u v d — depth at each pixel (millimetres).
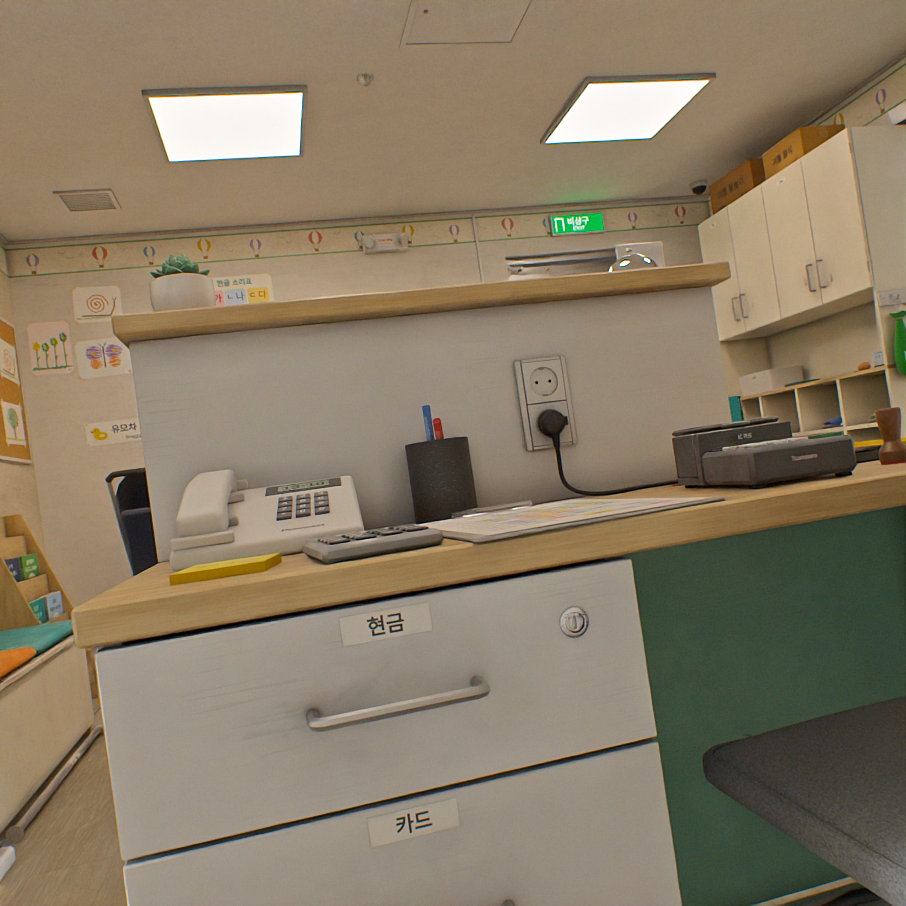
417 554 621
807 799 735
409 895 605
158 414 982
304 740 594
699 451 884
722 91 3723
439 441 961
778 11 3079
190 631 860
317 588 602
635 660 655
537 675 636
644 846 648
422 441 1053
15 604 3170
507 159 4174
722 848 1246
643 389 1126
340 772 599
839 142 3582
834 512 703
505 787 626
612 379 1117
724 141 4360
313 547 677
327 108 3339
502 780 626
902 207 3570
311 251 4698
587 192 4881
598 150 4230
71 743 2820
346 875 596
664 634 1243
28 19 2485
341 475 1027
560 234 5011
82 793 2411
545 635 639
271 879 584
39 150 3345
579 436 1101
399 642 614
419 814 610
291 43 2822
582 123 3802
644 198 5157
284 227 4671
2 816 2128
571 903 633
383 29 2817
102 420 4398
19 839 2103
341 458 1028
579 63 3263
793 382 4455
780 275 4104
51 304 4372
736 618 1271
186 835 573
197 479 883
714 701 1256
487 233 4942
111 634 569
